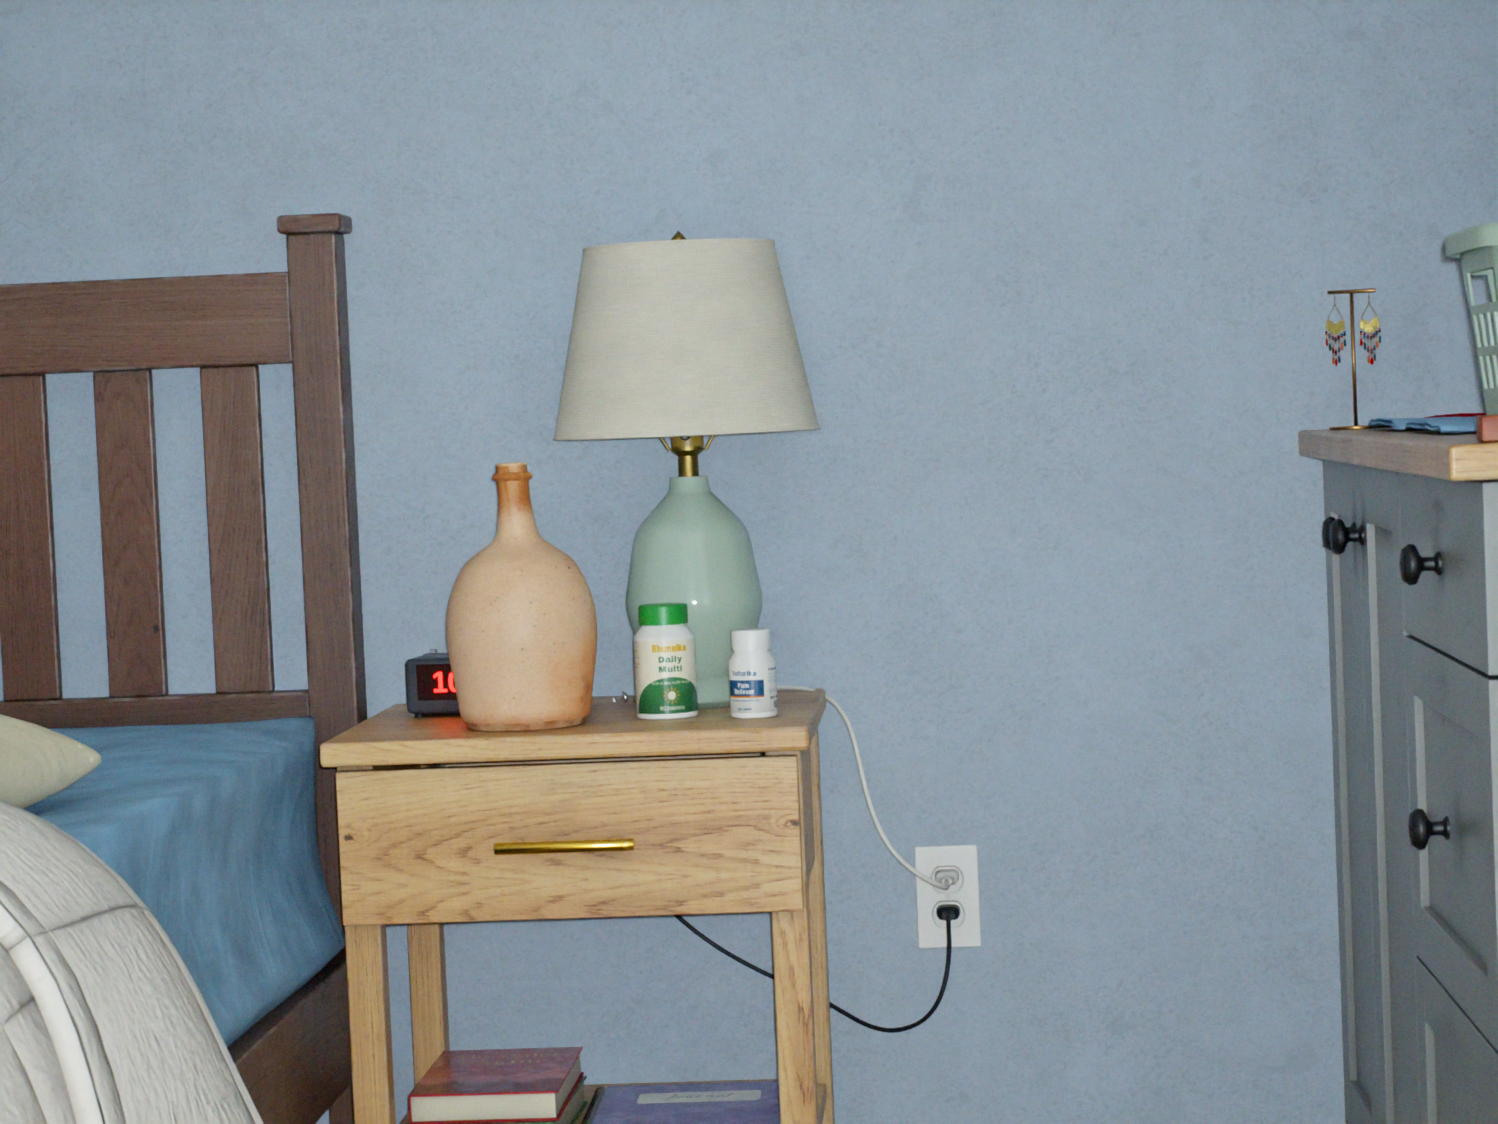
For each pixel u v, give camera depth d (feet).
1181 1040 11.578
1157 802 11.542
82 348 11.477
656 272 10.691
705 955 11.670
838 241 11.515
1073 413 11.493
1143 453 11.485
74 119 11.664
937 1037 11.632
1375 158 11.384
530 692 10.317
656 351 10.650
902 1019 11.637
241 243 11.649
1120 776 11.546
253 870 10.141
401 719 10.945
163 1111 6.963
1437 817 9.080
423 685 10.971
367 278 11.626
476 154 11.580
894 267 11.508
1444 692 8.682
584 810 10.230
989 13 11.443
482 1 11.552
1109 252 11.458
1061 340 11.484
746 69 11.506
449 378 11.626
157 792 9.255
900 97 11.477
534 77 11.554
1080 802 11.559
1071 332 11.480
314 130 11.612
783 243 11.528
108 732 10.931
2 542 11.556
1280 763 11.508
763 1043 11.673
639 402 10.640
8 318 11.488
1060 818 11.566
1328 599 11.347
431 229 11.604
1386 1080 10.292
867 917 11.627
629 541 11.614
